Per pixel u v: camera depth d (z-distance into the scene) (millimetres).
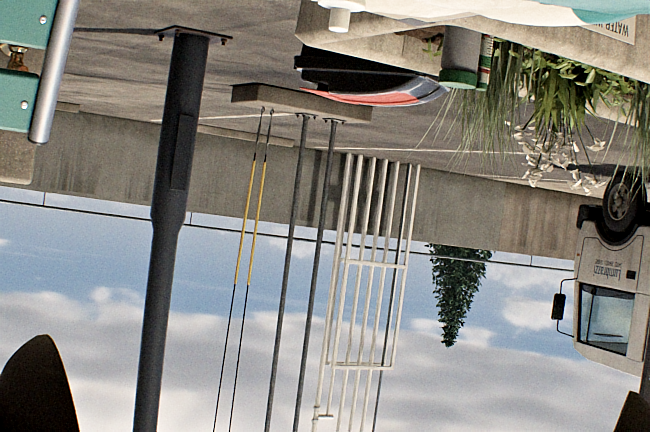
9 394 160
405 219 15224
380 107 7492
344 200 14124
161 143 4985
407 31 1883
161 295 4984
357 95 2675
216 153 13463
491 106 1827
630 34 1628
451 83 1616
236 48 5386
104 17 4810
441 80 1613
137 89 8491
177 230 5017
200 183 13363
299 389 7477
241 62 5940
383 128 9313
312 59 2702
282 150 14007
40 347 165
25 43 853
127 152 12769
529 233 16636
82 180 12458
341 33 1707
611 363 10247
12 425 157
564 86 1934
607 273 10536
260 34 4819
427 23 624
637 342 9816
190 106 4976
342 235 14299
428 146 10833
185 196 5013
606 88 1919
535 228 16704
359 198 14750
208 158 13403
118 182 12729
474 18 1453
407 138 10119
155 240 4991
